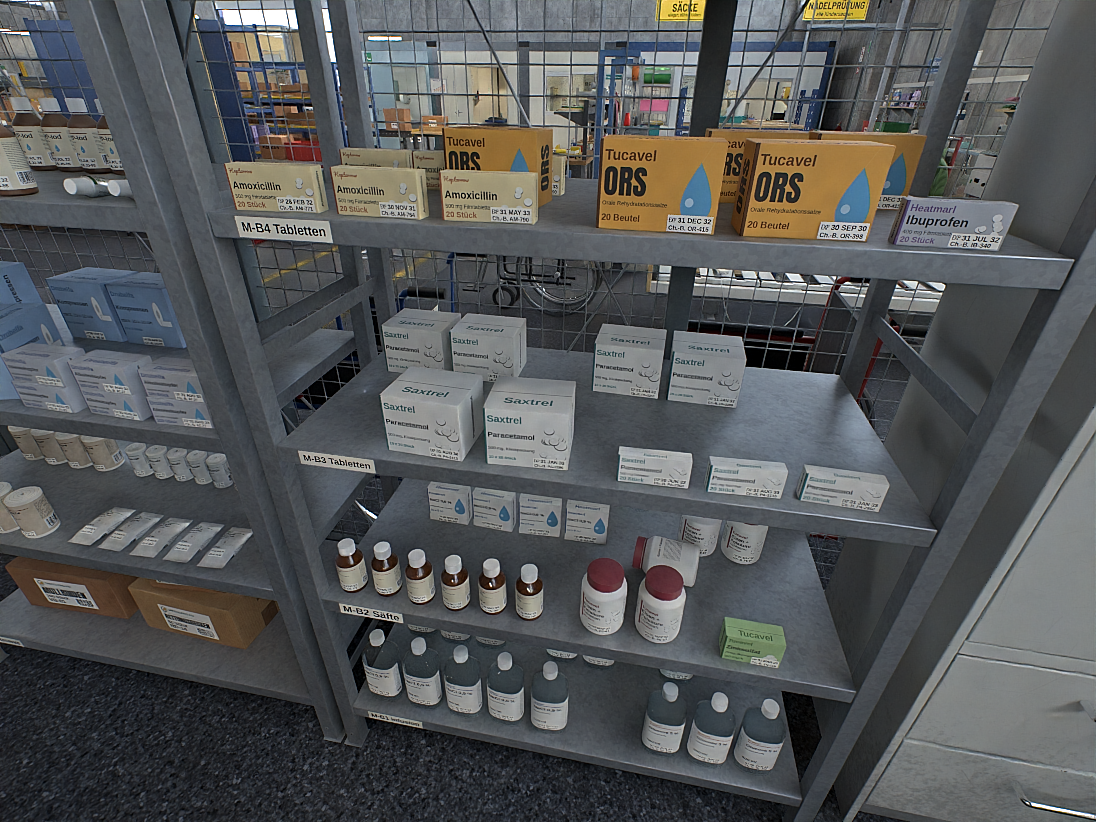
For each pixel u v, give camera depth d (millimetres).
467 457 842
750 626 931
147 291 1126
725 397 983
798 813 1097
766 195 578
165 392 881
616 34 18049
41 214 730
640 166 588
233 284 740
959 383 922
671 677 1264
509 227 627
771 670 925
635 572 1112
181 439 896
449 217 654
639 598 955
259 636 1378
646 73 8098
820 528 746
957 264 554
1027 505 738
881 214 733
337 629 1123
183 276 736
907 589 775
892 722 1020
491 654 1343
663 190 594
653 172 588
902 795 1093
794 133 741
